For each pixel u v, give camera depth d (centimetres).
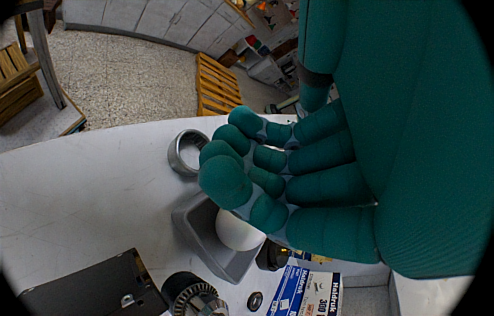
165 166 12.5
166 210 11.0
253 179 6.1
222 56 199.8
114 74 75.5
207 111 135.3
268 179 6.1
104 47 68.2
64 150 5.5
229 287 11.8
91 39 57.5
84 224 5.3
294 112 616.1
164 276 8.0
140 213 9.1
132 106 84.9
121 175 8.9
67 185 5.1
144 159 11.0
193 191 14.0
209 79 156.3
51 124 29.8
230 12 114.0
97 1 37.1
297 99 253.8
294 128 7.8
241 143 7.2
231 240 10.5
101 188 7.3
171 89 120.0
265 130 8.3
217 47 168.8
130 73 87.5
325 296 11.8
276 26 210.9
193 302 5.6
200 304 5.4
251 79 306.5
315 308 10.7
